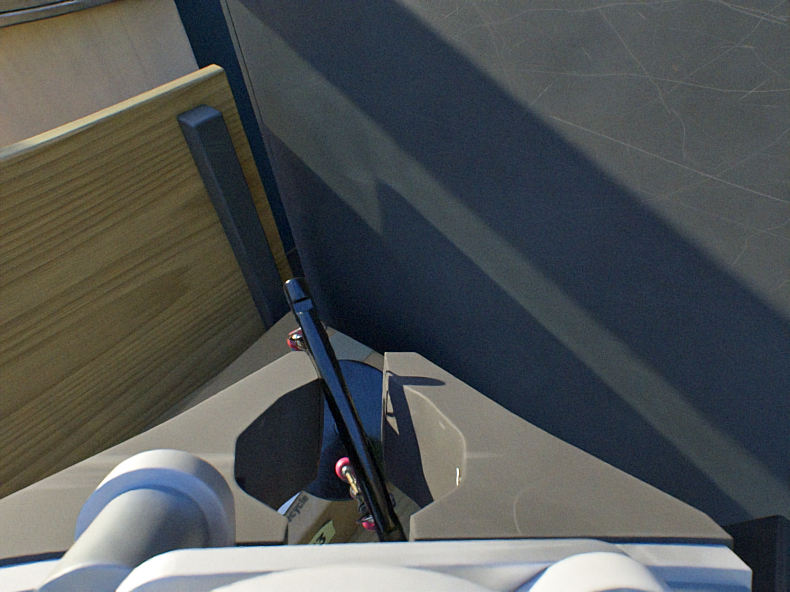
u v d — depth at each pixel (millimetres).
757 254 265
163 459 60
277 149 559
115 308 499
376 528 113
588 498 78
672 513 75
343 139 461
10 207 402
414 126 387
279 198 1129
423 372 128
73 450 536
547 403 472
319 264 655
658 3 233
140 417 579
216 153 471
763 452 334
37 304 447
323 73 428
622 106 269
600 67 266
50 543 65
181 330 567
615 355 376
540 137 315
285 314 630
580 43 266
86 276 466
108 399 539
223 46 899
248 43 481
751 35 218
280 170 582
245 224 528
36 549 64
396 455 124
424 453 114
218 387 511
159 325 543
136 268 497
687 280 301
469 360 527
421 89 361
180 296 546
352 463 116
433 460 109
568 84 283
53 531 67
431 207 427
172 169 480
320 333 123
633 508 76
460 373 557
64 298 461
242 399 109
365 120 424
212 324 594
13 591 60
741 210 258
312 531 413
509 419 103
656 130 264
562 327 399
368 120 421
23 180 400
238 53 503
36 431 498
